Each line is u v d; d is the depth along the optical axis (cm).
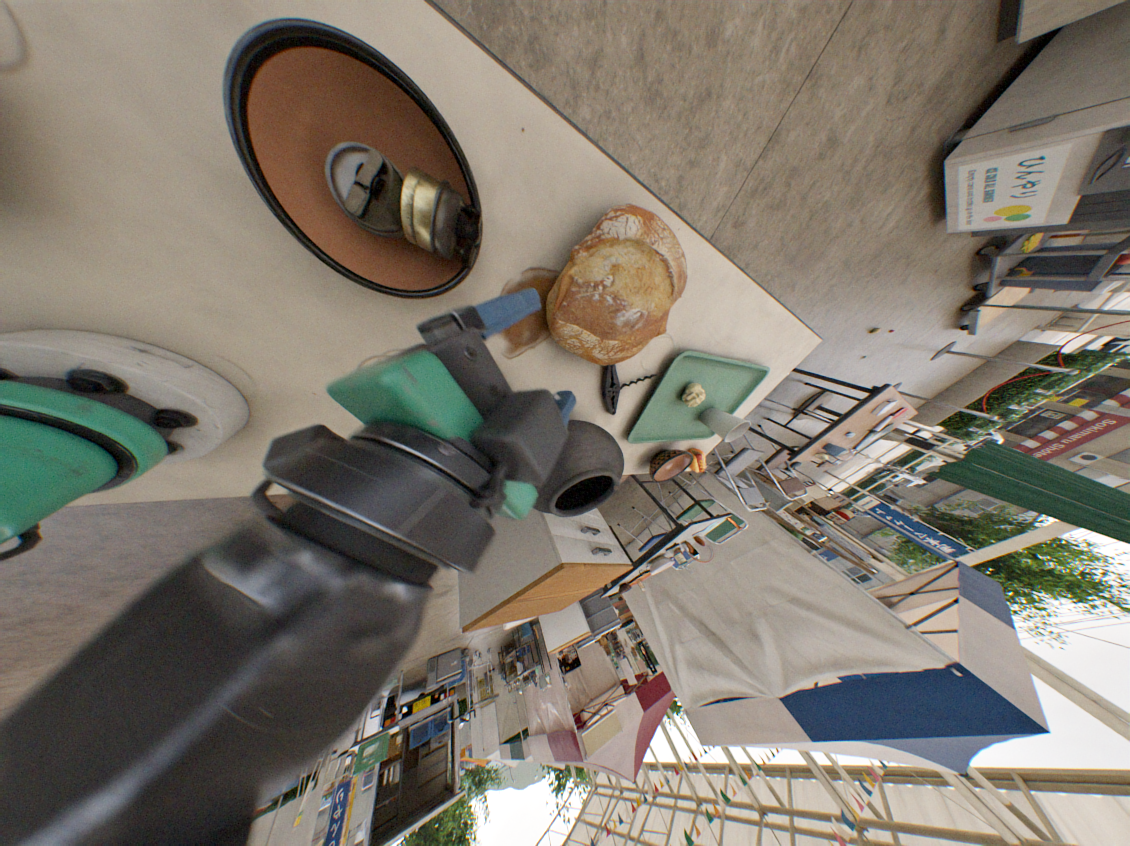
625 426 55.4
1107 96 82.2
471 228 18.5
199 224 18.1
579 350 31.2
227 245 19.1
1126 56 80.4
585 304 25.2
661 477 71.6
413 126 16.2
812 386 223.0
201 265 19.3
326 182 17.2
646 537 362.4
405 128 16.4
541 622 402.1
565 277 25.1
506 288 28.2
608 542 136.5
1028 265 188.2
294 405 28.3
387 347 27.8
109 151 15.2
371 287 19.4
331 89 14.4
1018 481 164.2
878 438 190.0
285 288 21.8
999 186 110.8
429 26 16.2
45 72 13.2
